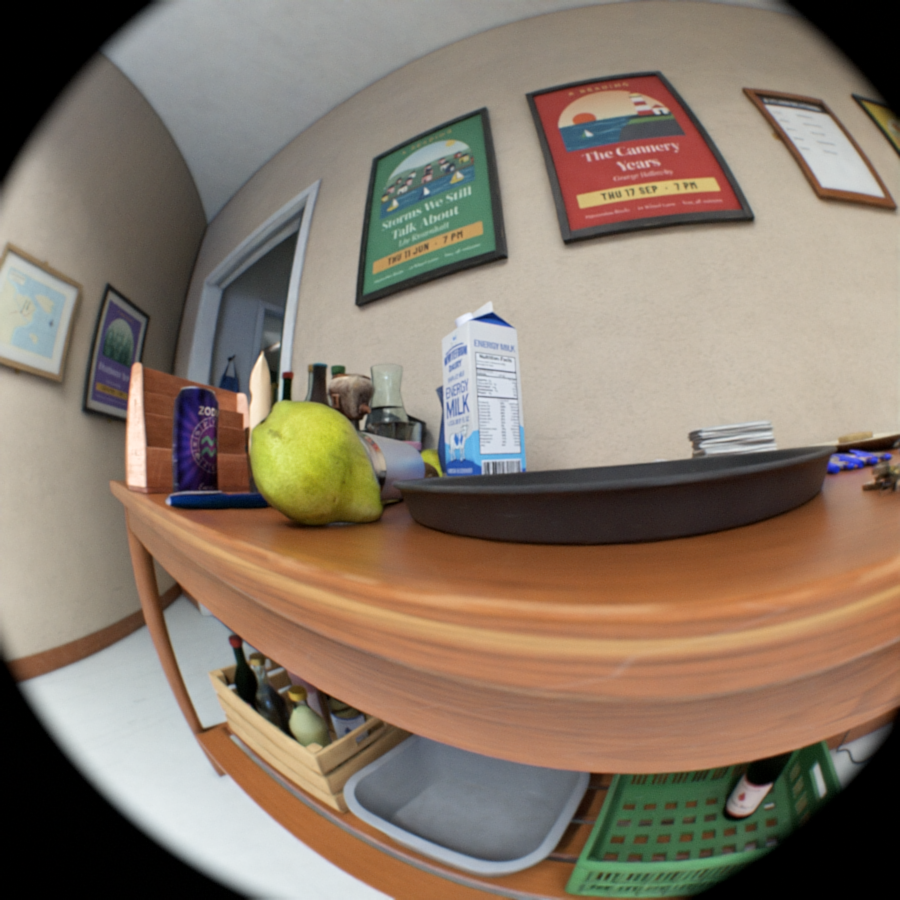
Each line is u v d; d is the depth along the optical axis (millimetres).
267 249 1609
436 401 853
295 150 1495
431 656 85
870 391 378
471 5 784
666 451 610
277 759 414
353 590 100
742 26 369
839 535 62
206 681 894
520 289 778
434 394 858
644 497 116
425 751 503
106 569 949
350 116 1274
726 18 395
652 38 594
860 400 394
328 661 154
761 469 101
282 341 1265
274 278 2382
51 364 674
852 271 389
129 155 807
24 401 519
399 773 430
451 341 527
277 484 174
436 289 885
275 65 942
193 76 742
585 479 433
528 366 755
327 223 1165
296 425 183
